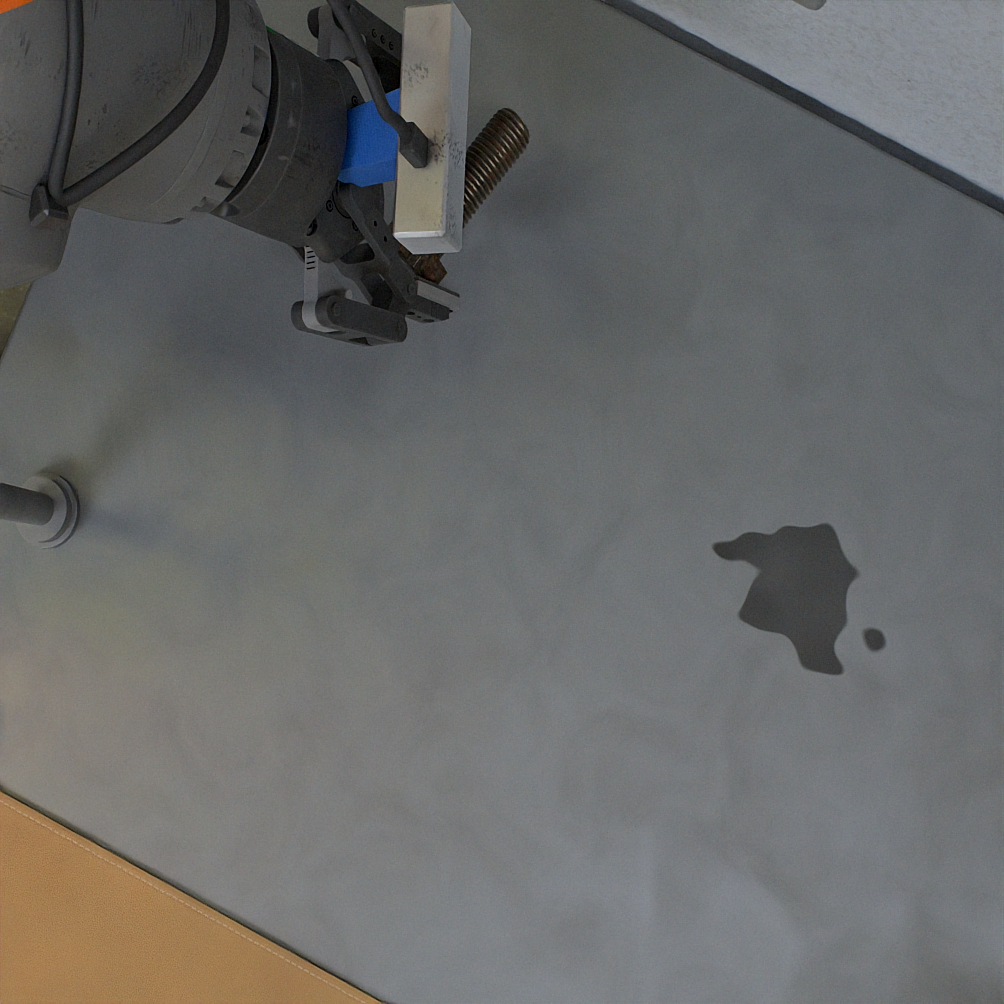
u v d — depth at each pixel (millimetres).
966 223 807
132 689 791
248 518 797
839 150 809
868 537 797
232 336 802
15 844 784
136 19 501
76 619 793
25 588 794
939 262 806
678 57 812
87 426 799
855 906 785
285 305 804
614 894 785
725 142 809
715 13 786
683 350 802
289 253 805
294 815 787
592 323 803
